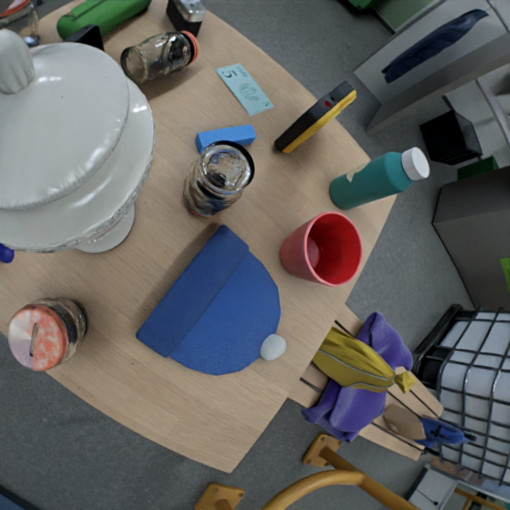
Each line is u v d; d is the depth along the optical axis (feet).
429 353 5.641
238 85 1.357
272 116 1.439
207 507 3.393
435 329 6.304
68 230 0.429
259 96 1.409
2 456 2.209
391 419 3.072
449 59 3.796
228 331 1.176
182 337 1.089
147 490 3.144
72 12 0.794
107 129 0.360
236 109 1.347
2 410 2.393
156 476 3.247
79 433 2.879
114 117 0.365
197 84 1.262
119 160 0.461
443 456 4.916
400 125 6.357
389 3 6.245
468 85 7.055
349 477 3.190
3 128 0.242
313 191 1.509
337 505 4.662
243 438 1.233
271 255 1.368
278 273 1.377
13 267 0.864
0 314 0.820
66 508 2.485
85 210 0.439
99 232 0.495
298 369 1.390
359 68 5.556
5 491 1.996
